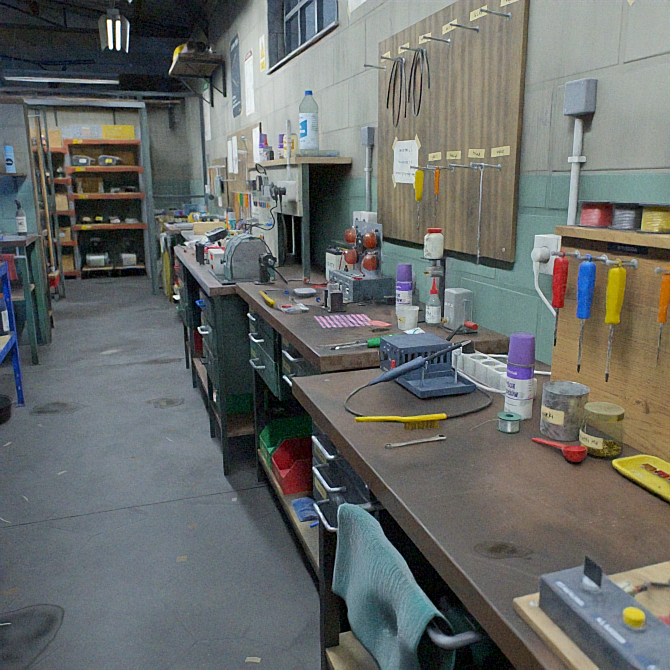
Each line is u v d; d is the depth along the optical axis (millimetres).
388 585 832
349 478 1221
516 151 1579
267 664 1738
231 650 1791
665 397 990
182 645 1811
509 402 1193
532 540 795
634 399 1052
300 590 2050
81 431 3367
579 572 647
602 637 560
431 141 1998
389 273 2447
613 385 1096
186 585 2080
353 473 1189
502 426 1136
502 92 1613
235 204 5245
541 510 866
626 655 535
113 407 3721
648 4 1179
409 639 753
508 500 894
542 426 1122
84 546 2306
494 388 1358
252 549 2280
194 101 7854
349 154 2764
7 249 4375
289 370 1970
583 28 1346
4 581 2107
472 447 1071
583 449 1016
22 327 5113
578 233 1132
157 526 2436
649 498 897
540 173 1524
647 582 664
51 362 4656
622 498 897
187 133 8903
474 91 1737
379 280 2208
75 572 2153
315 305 2117
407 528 877
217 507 2574
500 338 1677
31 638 1841
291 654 1774
